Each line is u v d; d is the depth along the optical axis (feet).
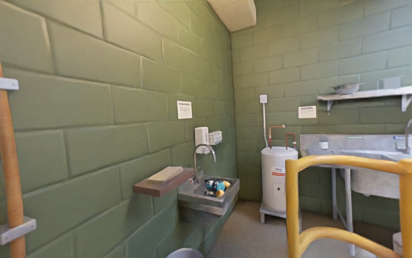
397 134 6.207
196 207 3.951
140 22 3.279
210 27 6.274
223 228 6.791
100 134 2.515
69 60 2.204
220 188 4.311
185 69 4.662
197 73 5.276
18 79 1.823
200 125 5.377
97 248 2.473
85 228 2.331
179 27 4.444
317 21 6.893
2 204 1.729
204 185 4.798
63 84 2.138
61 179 2.101
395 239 5.412
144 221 3.233
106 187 2.583
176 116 4.238
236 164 8.900
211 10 6.386
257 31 7.898
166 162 3.849
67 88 2.172
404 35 5.964
